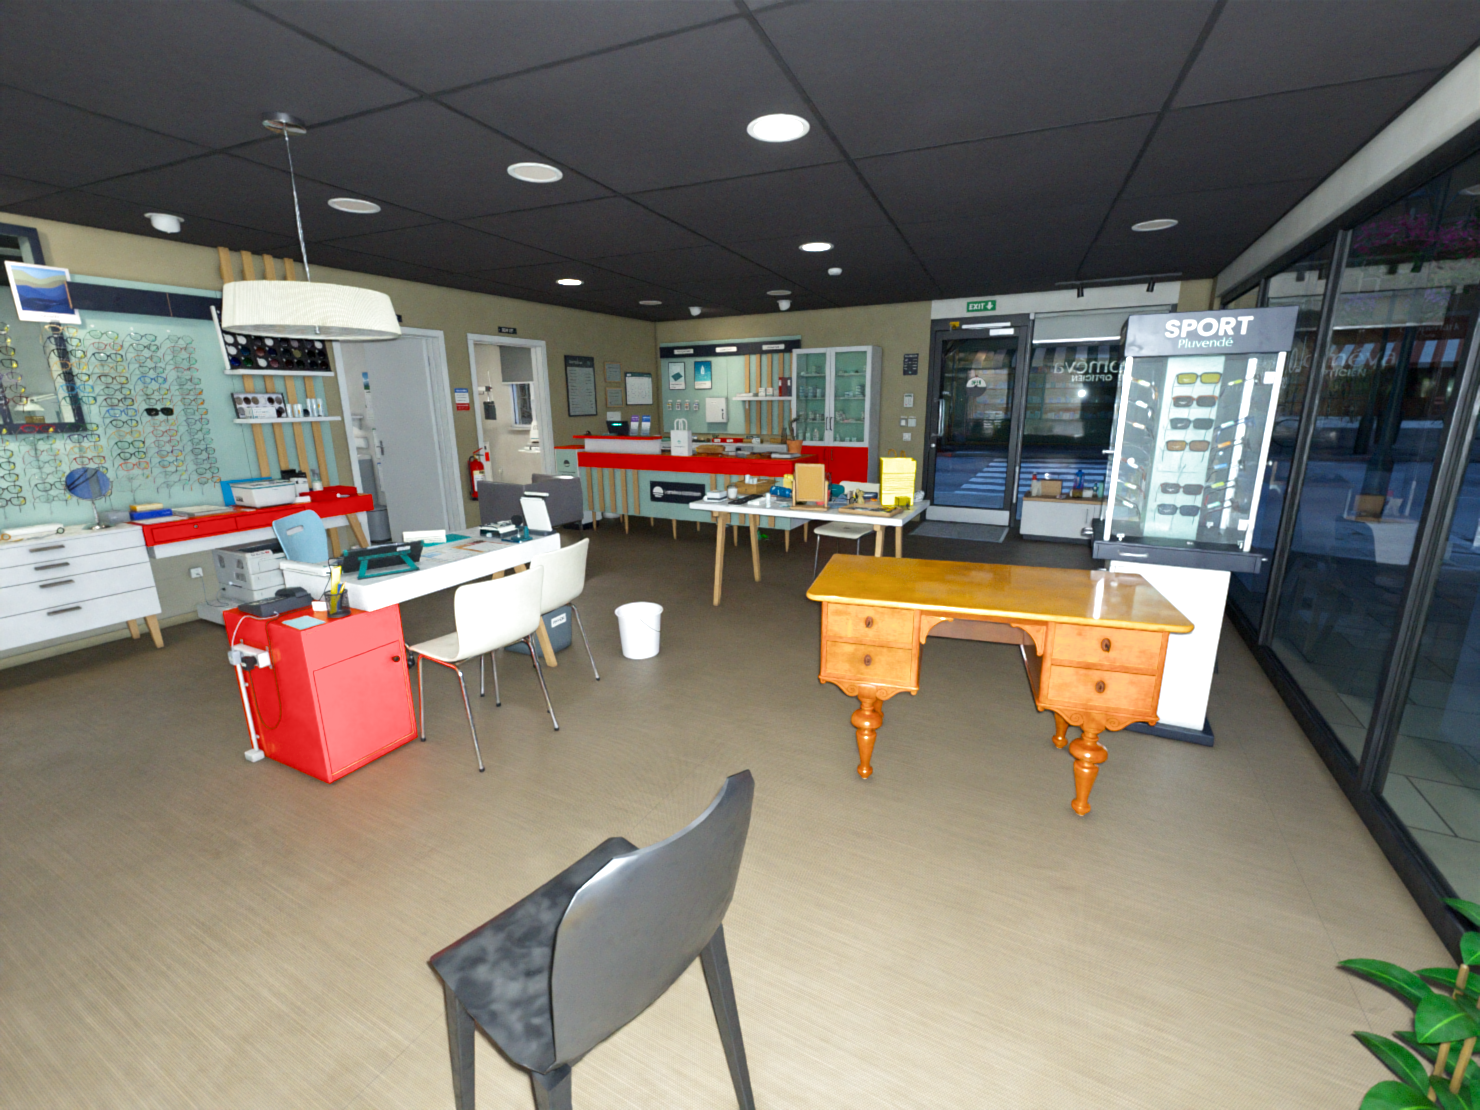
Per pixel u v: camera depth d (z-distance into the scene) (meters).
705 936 1.106
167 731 2.882
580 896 0.825
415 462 6.231
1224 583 2.551
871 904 1.858
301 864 2.044
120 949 1.732
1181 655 2.676
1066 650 2.102
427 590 2.753
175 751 2.716
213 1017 1.538
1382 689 2.159
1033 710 2.990
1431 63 2.030
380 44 1.858
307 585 2.692
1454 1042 1.057
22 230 3.443
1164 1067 1.401
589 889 0.830
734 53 1.927
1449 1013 0.976
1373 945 1.703
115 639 3.998
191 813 2.304
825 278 5.607
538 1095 0.979
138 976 1.650
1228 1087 1.359
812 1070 1.402
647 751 2.677
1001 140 2.607
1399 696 2.122
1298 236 3.461
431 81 2.076
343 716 2.488
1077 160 2.839
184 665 3.606
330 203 3.317
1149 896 1.877
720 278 5.554
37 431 3.568
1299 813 2.239
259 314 2.230
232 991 1.605
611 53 1.920
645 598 4.728
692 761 2.600
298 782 2.485
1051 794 2.361
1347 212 2.938
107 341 3.804
